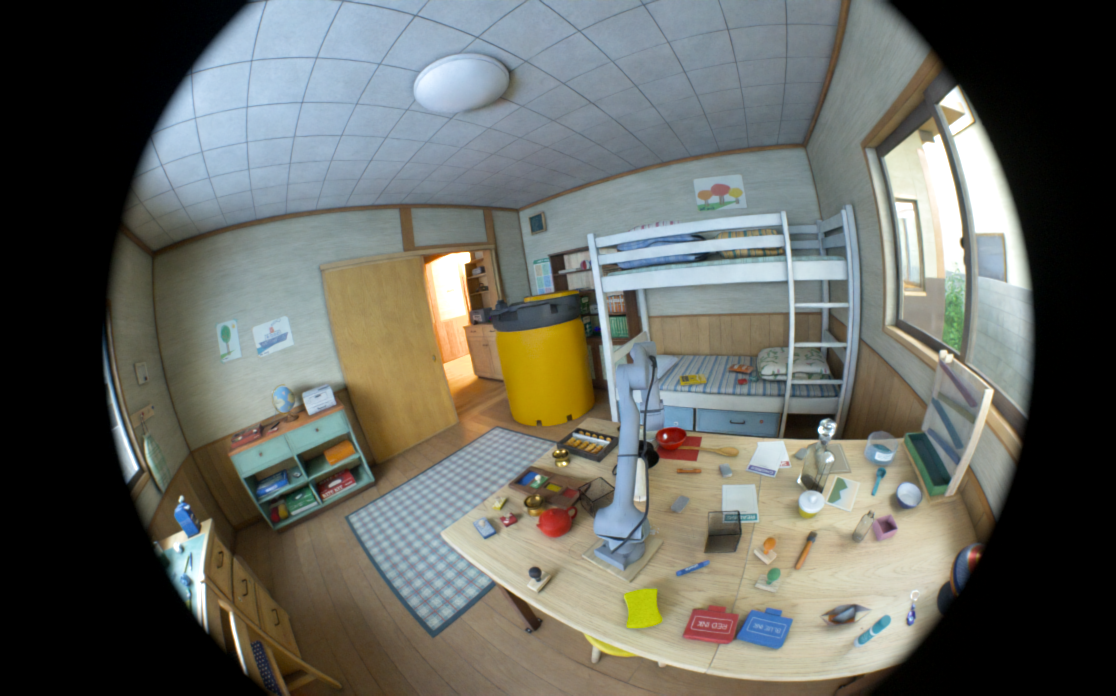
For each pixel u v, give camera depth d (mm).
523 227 3931
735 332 2686
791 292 1496
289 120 628
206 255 878
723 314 2717
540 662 640
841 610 182
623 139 2008
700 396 2107
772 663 167
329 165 1236
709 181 2408
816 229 1881
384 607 823
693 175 2482
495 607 941
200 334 892
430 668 535
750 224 1575
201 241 803
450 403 3033
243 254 1213
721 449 859
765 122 1476
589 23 693
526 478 921
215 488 798
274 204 1247
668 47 838
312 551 1051
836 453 622
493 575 529
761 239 1560
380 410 2353
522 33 721
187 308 758
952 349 344
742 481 696
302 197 1414
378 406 2339
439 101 1013
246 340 1301
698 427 2170
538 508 736
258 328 1401
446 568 1171
